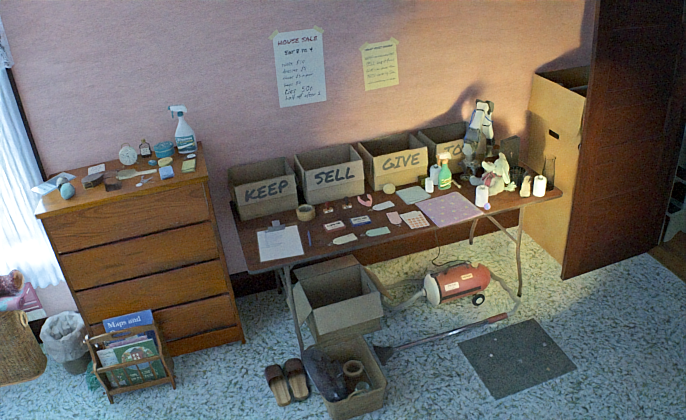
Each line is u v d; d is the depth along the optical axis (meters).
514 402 2.721
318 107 3.190
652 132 3.129
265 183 2.983
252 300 3.618
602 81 2.805
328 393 2.624
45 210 2.484
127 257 2.745
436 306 3.427
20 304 2.837
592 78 2.780
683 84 3.008
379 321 3.242
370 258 3.828
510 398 2.749
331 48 3.038
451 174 3.341
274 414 2.792
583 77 3.581
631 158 3.174
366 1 2.963
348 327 3.180
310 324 3.222
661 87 2.962
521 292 3.407
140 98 2.843
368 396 2.765
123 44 2.678
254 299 3.630
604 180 3.187
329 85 3.144
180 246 2.811
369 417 2.742
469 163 3.184
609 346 2.975
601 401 2.654
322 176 3.065
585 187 3.145
